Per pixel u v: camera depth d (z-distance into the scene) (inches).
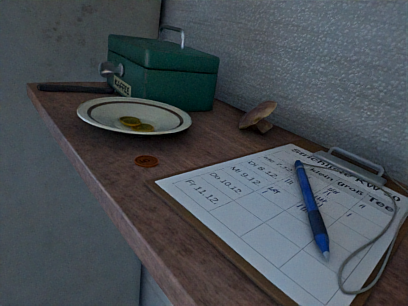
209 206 7.54
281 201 8.50
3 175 19.98
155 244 6.14
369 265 6.56
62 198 24.20
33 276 25.36
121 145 10.28
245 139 13.41
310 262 6.32
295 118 15.74
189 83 14.92
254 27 16.76
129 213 6.92
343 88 13.49
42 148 21.22
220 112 16.98
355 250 7.00
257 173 9.94
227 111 17.50
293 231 7.25
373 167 13.08
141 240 6.26
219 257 6.14
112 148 9.92
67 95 14.42
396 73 11.61
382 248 7.26
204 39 20.22
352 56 12.89
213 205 7.62
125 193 7.64
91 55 20.70
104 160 9.05
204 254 6.14
